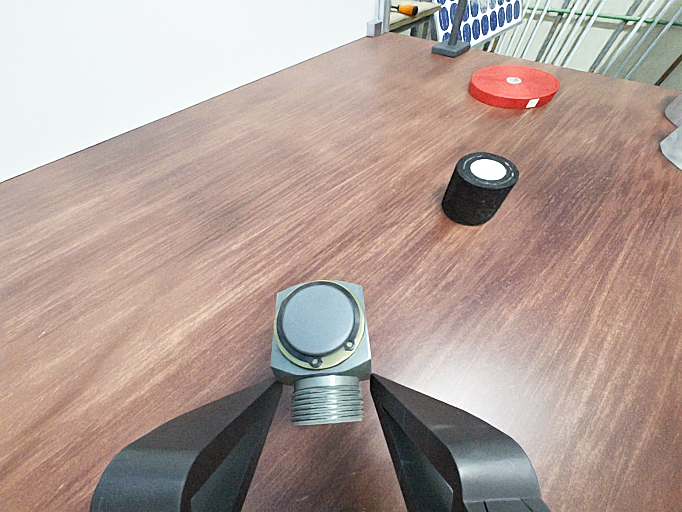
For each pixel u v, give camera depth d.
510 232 0.243
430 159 0.318
